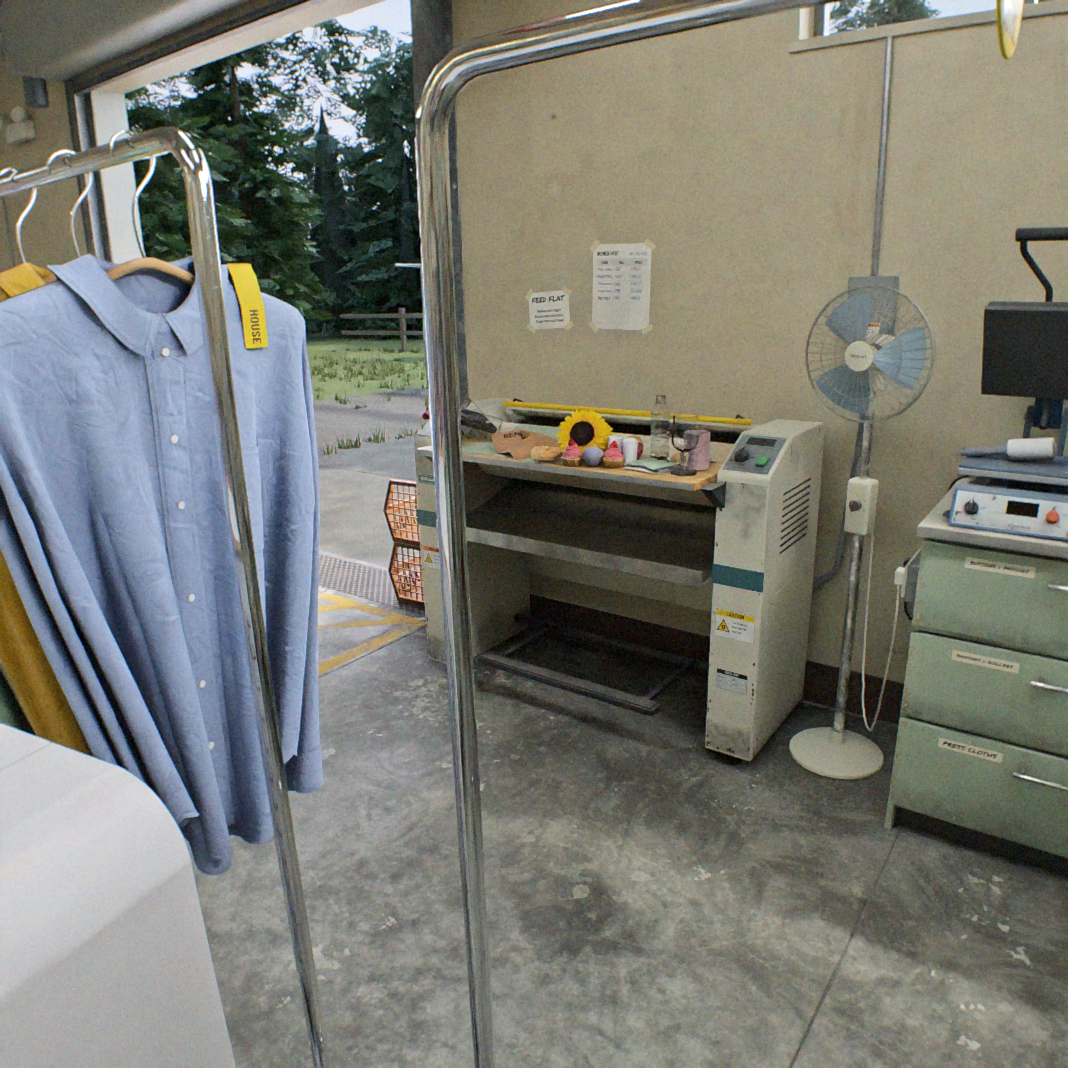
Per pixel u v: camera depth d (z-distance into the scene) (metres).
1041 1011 1.575
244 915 1.907
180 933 0.554
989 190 2.148
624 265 2.854
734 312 2.665
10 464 0.768
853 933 1.816
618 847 2.133
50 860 0.483
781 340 2.597
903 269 2.330
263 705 0.937
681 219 2.689
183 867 0.552
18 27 4.075
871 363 2.138
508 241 3.118
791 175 2.446
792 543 2.410
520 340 3.203
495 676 3.118
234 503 0.865
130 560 0.874
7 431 0.755
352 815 2.287
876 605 2.630
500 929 1.858
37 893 0.467
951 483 2.401
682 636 3.100
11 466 0.769
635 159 2.729
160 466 0.911
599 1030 1.585
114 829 0.520
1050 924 1.802
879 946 1.769
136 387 0.866
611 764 2.516
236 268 0.965
